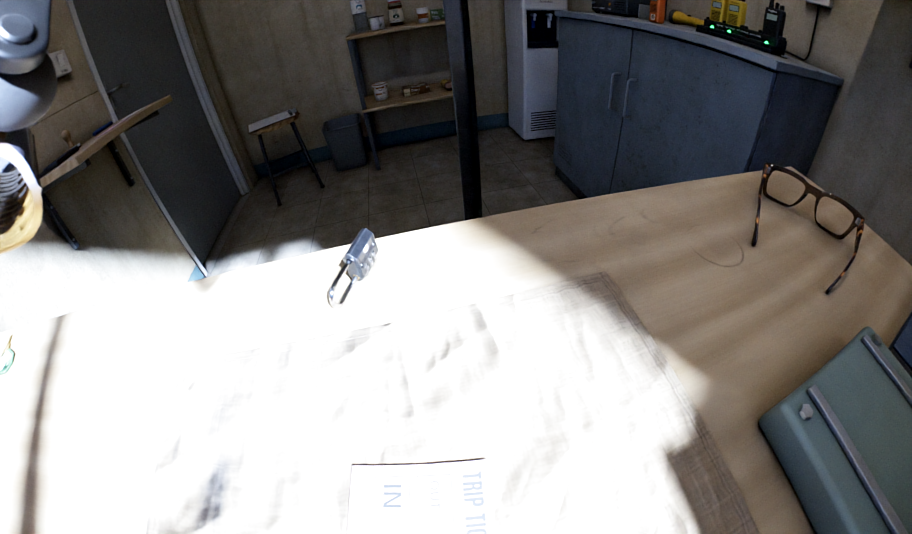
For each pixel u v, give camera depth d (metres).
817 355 0.157
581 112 1.358
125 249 0.952
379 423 0.184
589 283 0.245
